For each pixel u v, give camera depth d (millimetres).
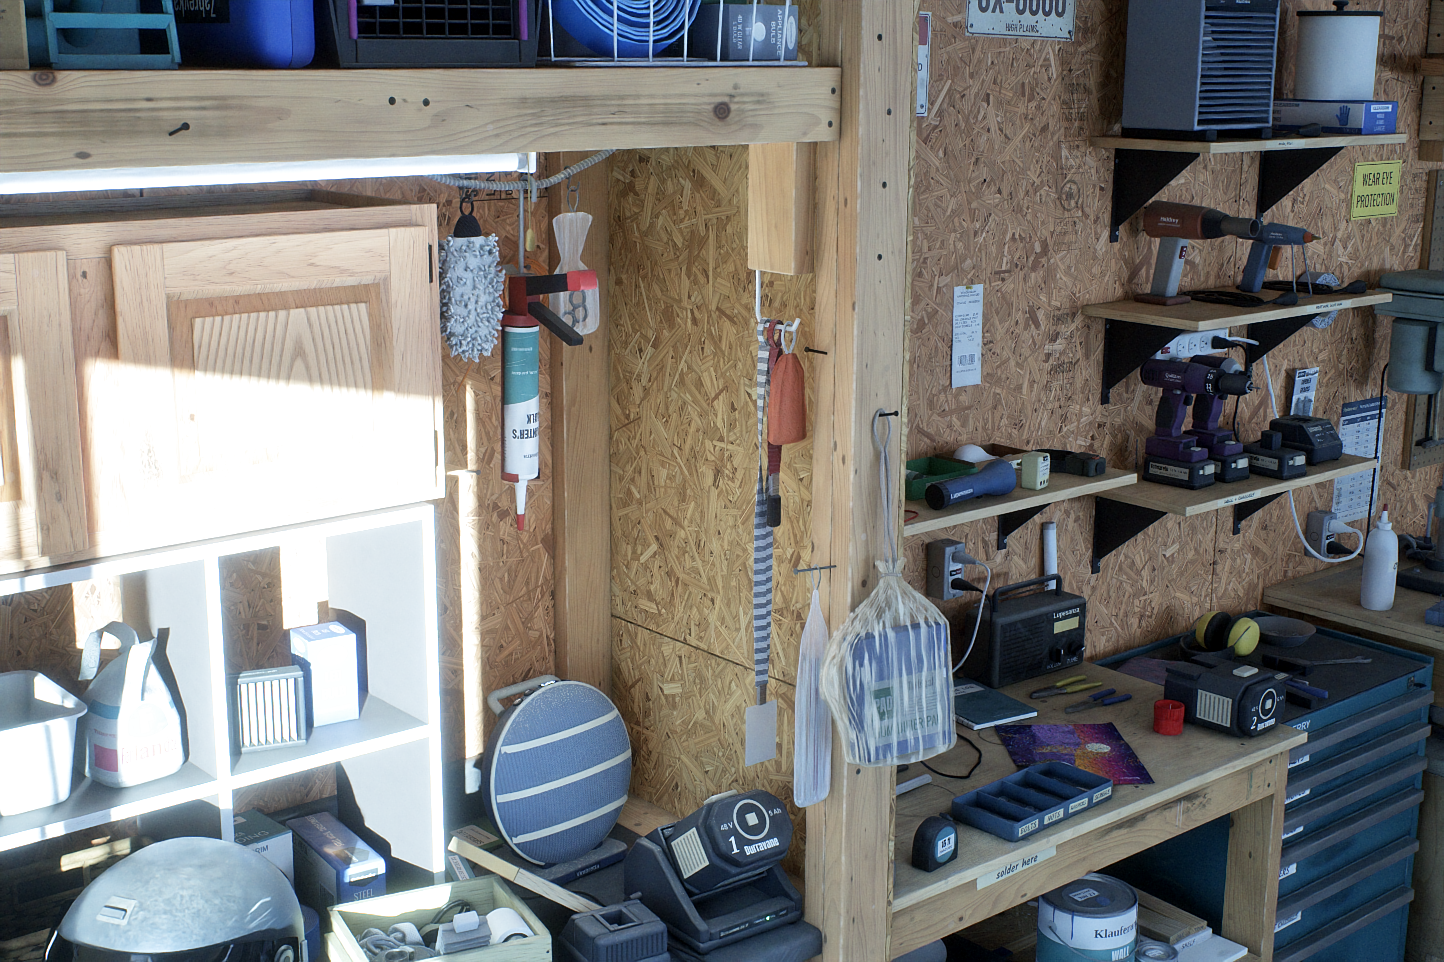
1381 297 3872
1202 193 3869
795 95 2239
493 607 2877
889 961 2603
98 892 2037
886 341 2371
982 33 3351
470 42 1985
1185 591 4094
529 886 2380
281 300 2201
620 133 2080
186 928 1999
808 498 2580
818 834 2531
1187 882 3658
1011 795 2992
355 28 1889
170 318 2114
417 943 2368
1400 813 3925
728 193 2616
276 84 1802
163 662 2333
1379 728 3799
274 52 1828
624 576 2944
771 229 2367
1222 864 3586
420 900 2418
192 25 1937
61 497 2062
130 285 2069
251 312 2175
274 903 2100
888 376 2385
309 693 2417
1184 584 4086
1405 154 4356
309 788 2720
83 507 2080
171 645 2305
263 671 2343
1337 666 3880
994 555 3643
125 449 2106
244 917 2050
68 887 2480
